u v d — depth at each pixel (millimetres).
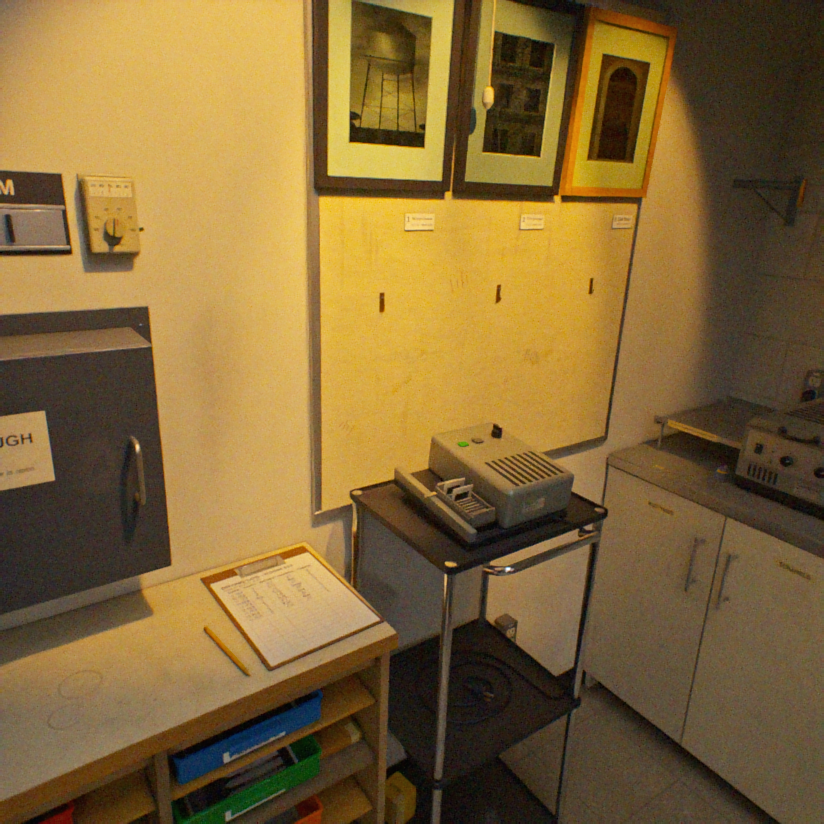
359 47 1199
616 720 2206
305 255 1285
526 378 1725
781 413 1793
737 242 2127
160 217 1116
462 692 1598
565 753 1623
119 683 1050
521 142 1478
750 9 1832
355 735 1320
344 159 1248
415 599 1742
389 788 1700
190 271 1169
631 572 2048
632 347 1972
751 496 1791
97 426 1007
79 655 1108
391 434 1518
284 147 1202
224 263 1199
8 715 986
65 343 1005
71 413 981
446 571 1183
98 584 1079
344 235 1305
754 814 1906
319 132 1196
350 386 1415
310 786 1231
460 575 1819
